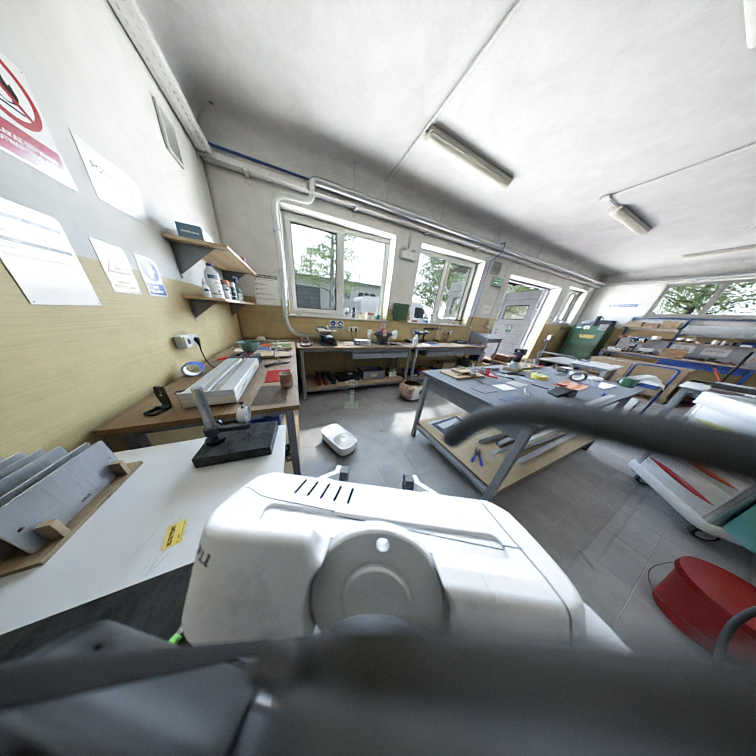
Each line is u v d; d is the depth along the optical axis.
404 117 1.484
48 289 0.520
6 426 0.426
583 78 1.177
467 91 1.287
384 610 0.076
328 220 2.305
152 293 0.908
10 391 0.436
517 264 3.752
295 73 1.258
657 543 1.056
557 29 0.992
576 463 1.643
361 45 1.104
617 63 1.101
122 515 0.382
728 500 0.990
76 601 0.271
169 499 0.419
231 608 0.073
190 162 1.425
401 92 1.321
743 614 0.148
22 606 0.263
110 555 0.322
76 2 0.672
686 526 1.164
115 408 0.679
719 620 0.661
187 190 1.341
